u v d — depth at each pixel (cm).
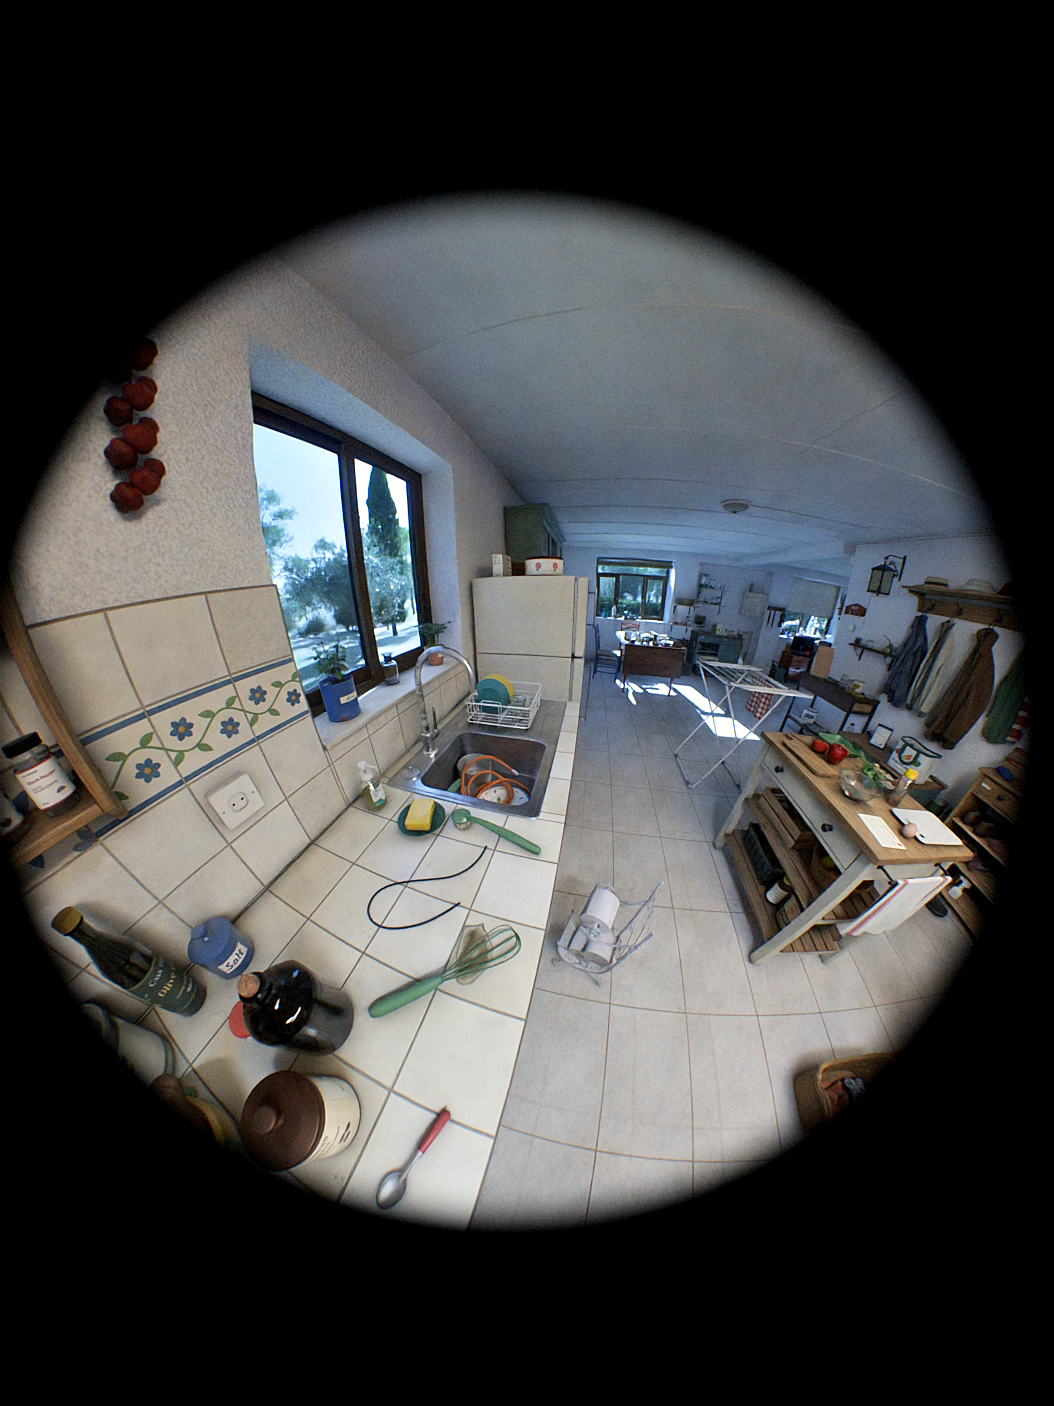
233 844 39.9
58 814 12.5
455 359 57.9
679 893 121.7
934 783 95.3
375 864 55.4
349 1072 21.1
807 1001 59.9
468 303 38.2
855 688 169.1
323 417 54.1
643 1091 50.7
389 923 43.2
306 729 57.5
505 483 169.1
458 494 112.0
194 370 18.3
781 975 72.9
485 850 60.2
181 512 26.2
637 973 89.7
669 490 166.2
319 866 53.2
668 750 250.1
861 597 170.9
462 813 66.1
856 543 166.1
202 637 33.7
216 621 35.5
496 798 99.3
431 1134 15.5
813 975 67.6
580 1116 46.7
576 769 231.3
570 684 142.8
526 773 112.2
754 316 28.5
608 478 159.2
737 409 66.7
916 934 58.7
